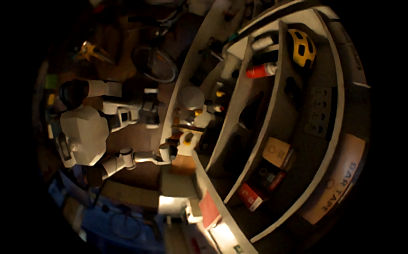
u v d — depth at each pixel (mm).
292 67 329
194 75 727
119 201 1102
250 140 694
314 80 323
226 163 605
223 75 911
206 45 796
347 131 136
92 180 245
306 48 223
